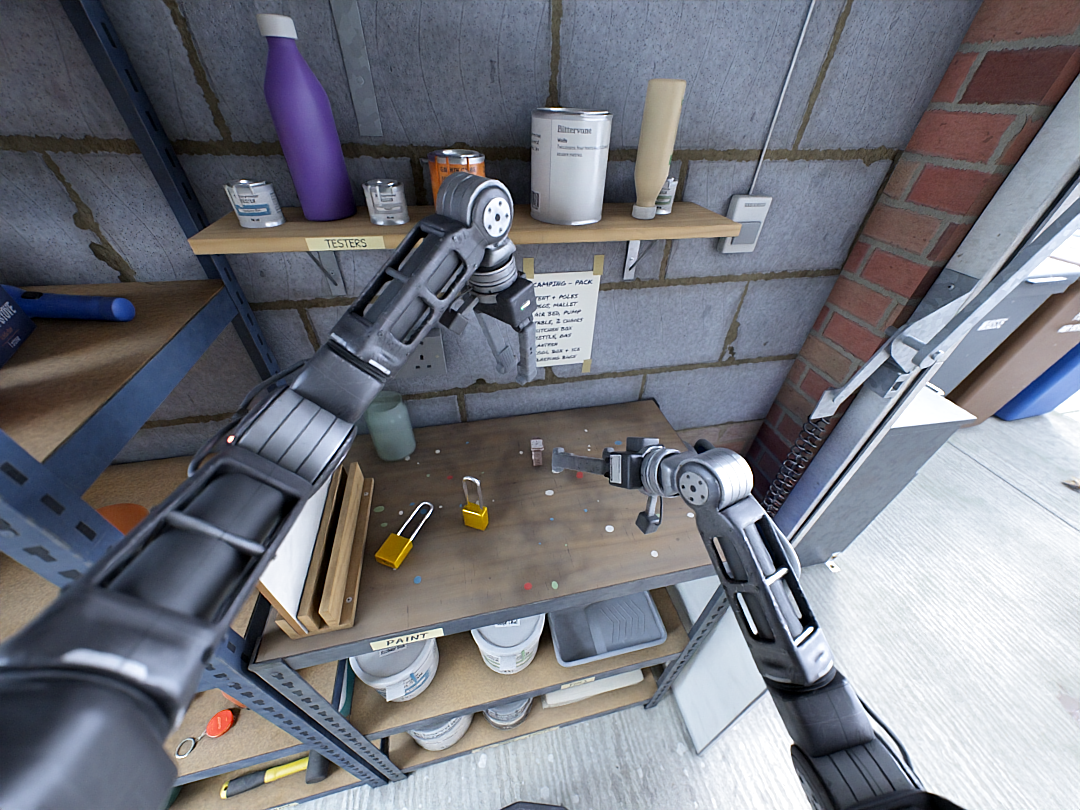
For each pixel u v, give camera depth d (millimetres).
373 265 667
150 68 475
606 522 715
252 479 311
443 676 887
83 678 174
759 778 1124
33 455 326
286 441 339
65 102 478
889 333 763
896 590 1570
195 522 257
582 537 689
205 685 528
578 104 590
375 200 513
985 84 634
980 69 638
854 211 809
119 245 574
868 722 370
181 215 563
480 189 397
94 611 193
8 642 175
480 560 649
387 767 981
